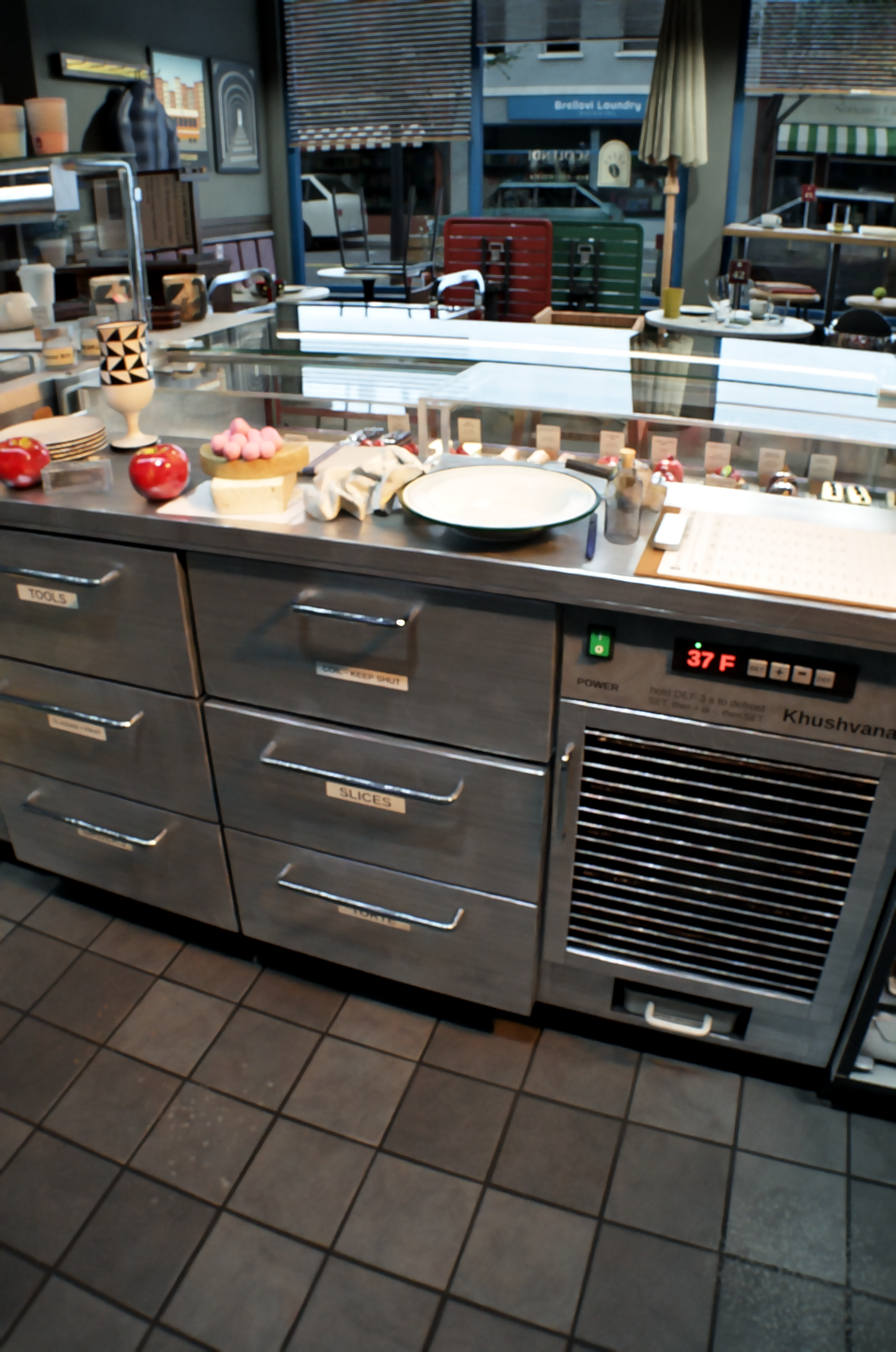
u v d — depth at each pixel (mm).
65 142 1533
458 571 966
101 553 1136
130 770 1302
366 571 1006
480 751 1092
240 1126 1197
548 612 968
